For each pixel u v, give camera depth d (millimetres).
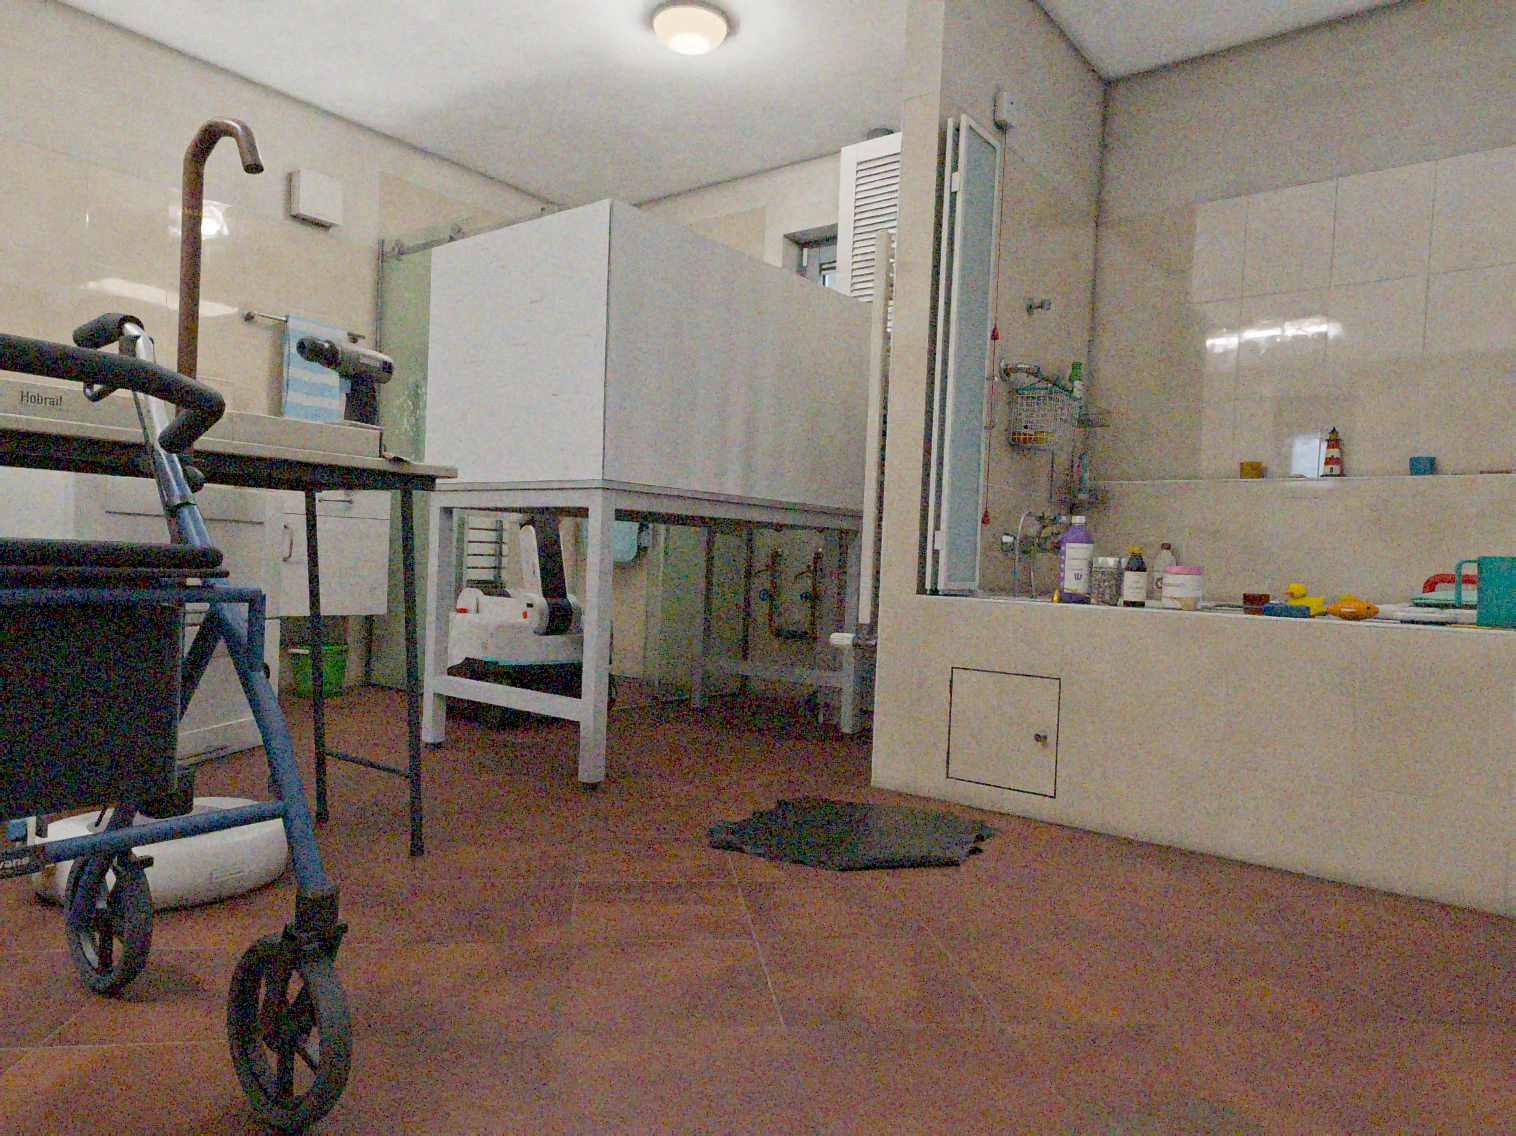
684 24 3283
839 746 3425
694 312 2838
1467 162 3029
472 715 3754
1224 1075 1281
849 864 2045
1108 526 3542
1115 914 1858
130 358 971
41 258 3465
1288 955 1700
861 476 3524
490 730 3458
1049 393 3284
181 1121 1091
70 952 1426
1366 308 3176
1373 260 3167
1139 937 1747
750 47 3527
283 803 1077
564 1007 1383
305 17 3482
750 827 2327
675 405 2795
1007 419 3166
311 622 2217
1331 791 2147
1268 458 3336
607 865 2013
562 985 1452
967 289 2753
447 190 4679
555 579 3675
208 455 1654
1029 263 3238
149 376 982
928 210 2742
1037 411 3328
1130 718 2399
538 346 2763
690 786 2734
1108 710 2431
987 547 3095
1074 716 2481
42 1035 1268
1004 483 3171
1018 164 3136
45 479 2365
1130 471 3606
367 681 4444
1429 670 2045
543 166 4685
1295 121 3305
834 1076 1229
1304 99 3291
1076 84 3467
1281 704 2205
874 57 3561
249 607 1128
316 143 4188
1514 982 1641
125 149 3648
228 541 2875
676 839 2217
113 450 1547
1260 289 3358
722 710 4127
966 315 2756
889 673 2802
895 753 2788
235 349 3966
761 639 4617
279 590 3099
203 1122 1090
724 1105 1154
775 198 4592
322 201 4128
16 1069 1188
